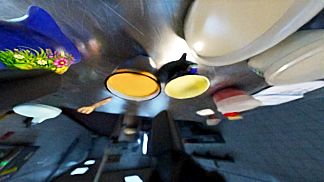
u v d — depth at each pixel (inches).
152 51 6.79
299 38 4.98
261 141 66.58
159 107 17.33
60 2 4.40
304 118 54.17
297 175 50.17
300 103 57.19
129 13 4.80
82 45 6.32
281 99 13.53
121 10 4.69
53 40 5.18
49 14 4.79
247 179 66.39
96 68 8.26
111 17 4.94
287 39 5.41
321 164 45.61
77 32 5.59
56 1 4.37
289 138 56.44
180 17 4.97
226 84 10.72
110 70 8.50
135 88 5.21
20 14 4.79
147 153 176.11
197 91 8.99
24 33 4.10
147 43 6.24
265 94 12.61
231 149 81.23
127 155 197.89
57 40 5.37
